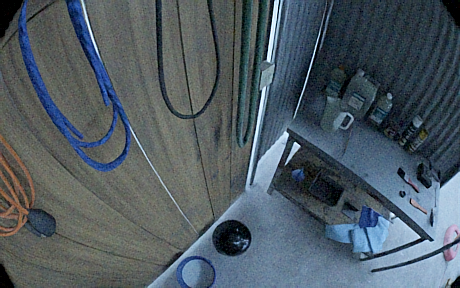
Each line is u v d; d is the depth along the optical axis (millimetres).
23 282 175
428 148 890
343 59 1088
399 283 1039
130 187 485
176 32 332
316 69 1295
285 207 1608
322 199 1409
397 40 712
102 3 182
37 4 78
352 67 1074
